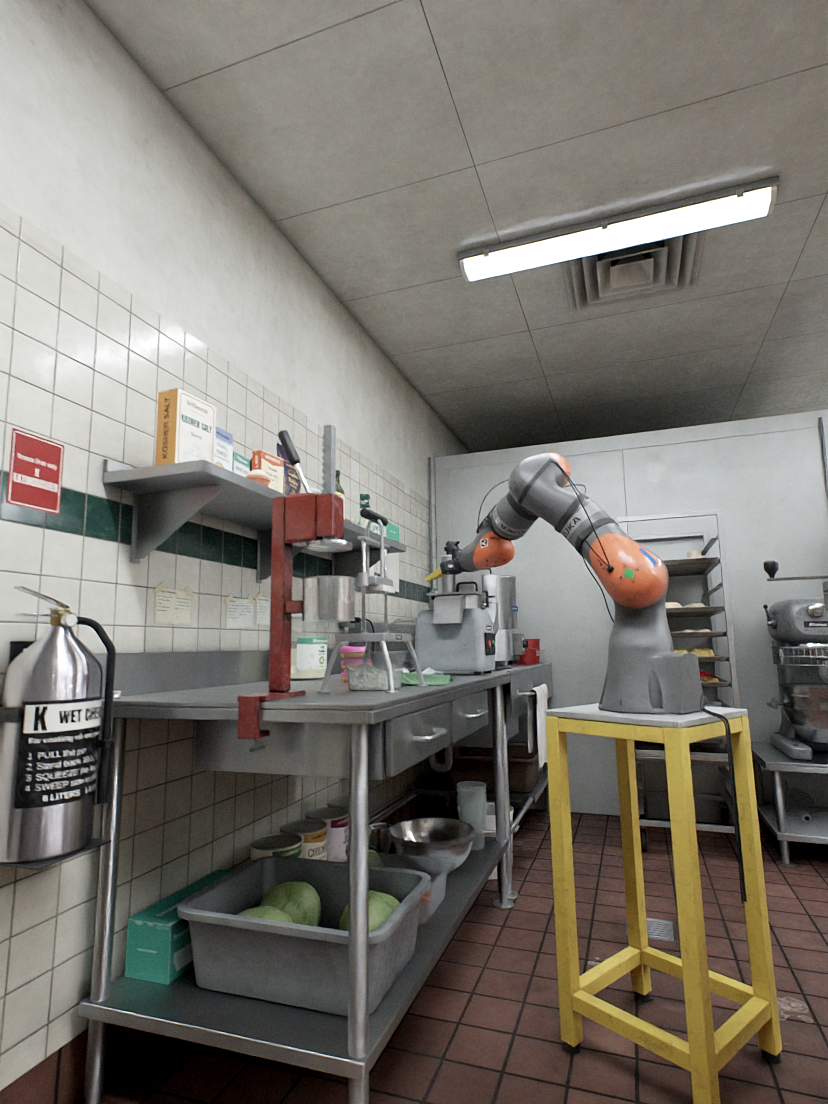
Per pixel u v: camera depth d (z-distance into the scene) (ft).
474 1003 5.837
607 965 5.598
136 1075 4.961
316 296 9.151
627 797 6.092
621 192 7.658
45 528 4.659
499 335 11.084
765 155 7.143
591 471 13.133
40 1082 4.390
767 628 11.657
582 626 12.771
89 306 5.186
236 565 6.869
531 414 14.890
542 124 6.649
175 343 6.157
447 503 14.126
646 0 5.424
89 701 4.197
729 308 10.346
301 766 4.483
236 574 6.859
